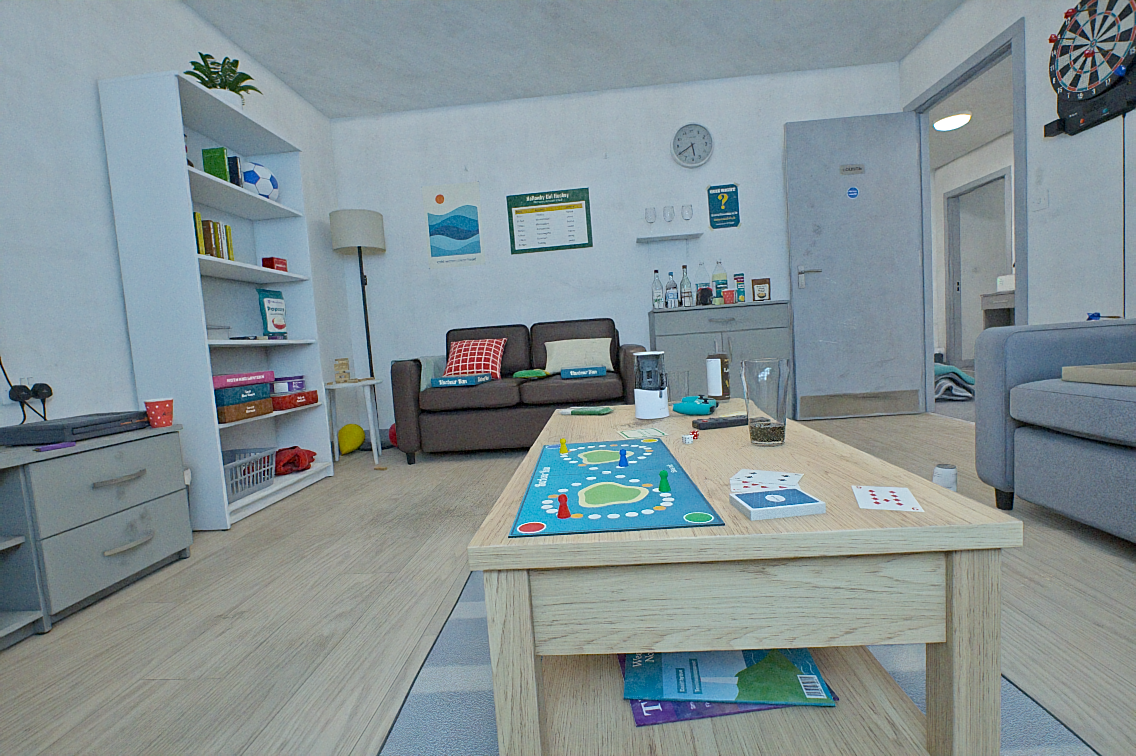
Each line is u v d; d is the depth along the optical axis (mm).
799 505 566
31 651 1200
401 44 2809
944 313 5925
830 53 3212
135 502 1530
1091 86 2044
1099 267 2101
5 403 1536
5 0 1603
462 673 1012
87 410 1794
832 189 3292
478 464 2829
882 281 3318
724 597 557
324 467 2701
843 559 545
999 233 5934
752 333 3168
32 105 1669
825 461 780
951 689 542
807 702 672
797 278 3350
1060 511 1397
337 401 3496
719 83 3447
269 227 2685
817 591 550
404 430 2873
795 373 3406
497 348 3238
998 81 3747
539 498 688
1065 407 1324
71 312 1760
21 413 1586
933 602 543
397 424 2878
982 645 531
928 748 589
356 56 2891
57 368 1702
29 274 1633
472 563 546
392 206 3652
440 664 1045
